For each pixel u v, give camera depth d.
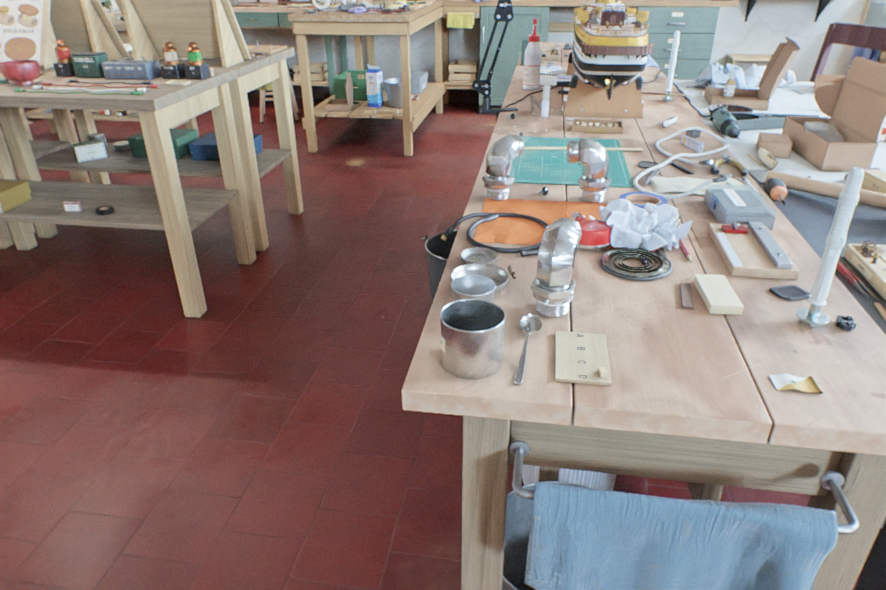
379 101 4.380
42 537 1.489
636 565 0.705
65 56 2.308
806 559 0.639
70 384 2.016
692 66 4.823
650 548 0.684
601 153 1.149
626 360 0.735
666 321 0.811
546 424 0.757
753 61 5.190
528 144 1.543
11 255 2.882
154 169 2.115
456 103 5.665
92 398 1.952
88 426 1.837
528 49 2.095
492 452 0.763
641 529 0.671
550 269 0.786
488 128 4.864
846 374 0.708
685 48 4.773
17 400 1.946
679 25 4.707
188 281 2.307
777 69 1.973
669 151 1.490
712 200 1.129
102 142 3.015
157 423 1.846
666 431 0.661
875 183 1.265
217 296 2.524
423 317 2.367
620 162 1.407
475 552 0.849
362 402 1.925
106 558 1.436
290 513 1.547
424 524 1.514
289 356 2.146
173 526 1.514
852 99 1.491
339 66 5.726
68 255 2.877
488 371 0.704
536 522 0.682
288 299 2.498
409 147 4.193
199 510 1.557
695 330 0.792
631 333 0.787
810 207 1.218
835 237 0.741
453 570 1.401
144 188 2.639
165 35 2.582
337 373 2.058
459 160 4.130
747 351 0.750
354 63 5.693
